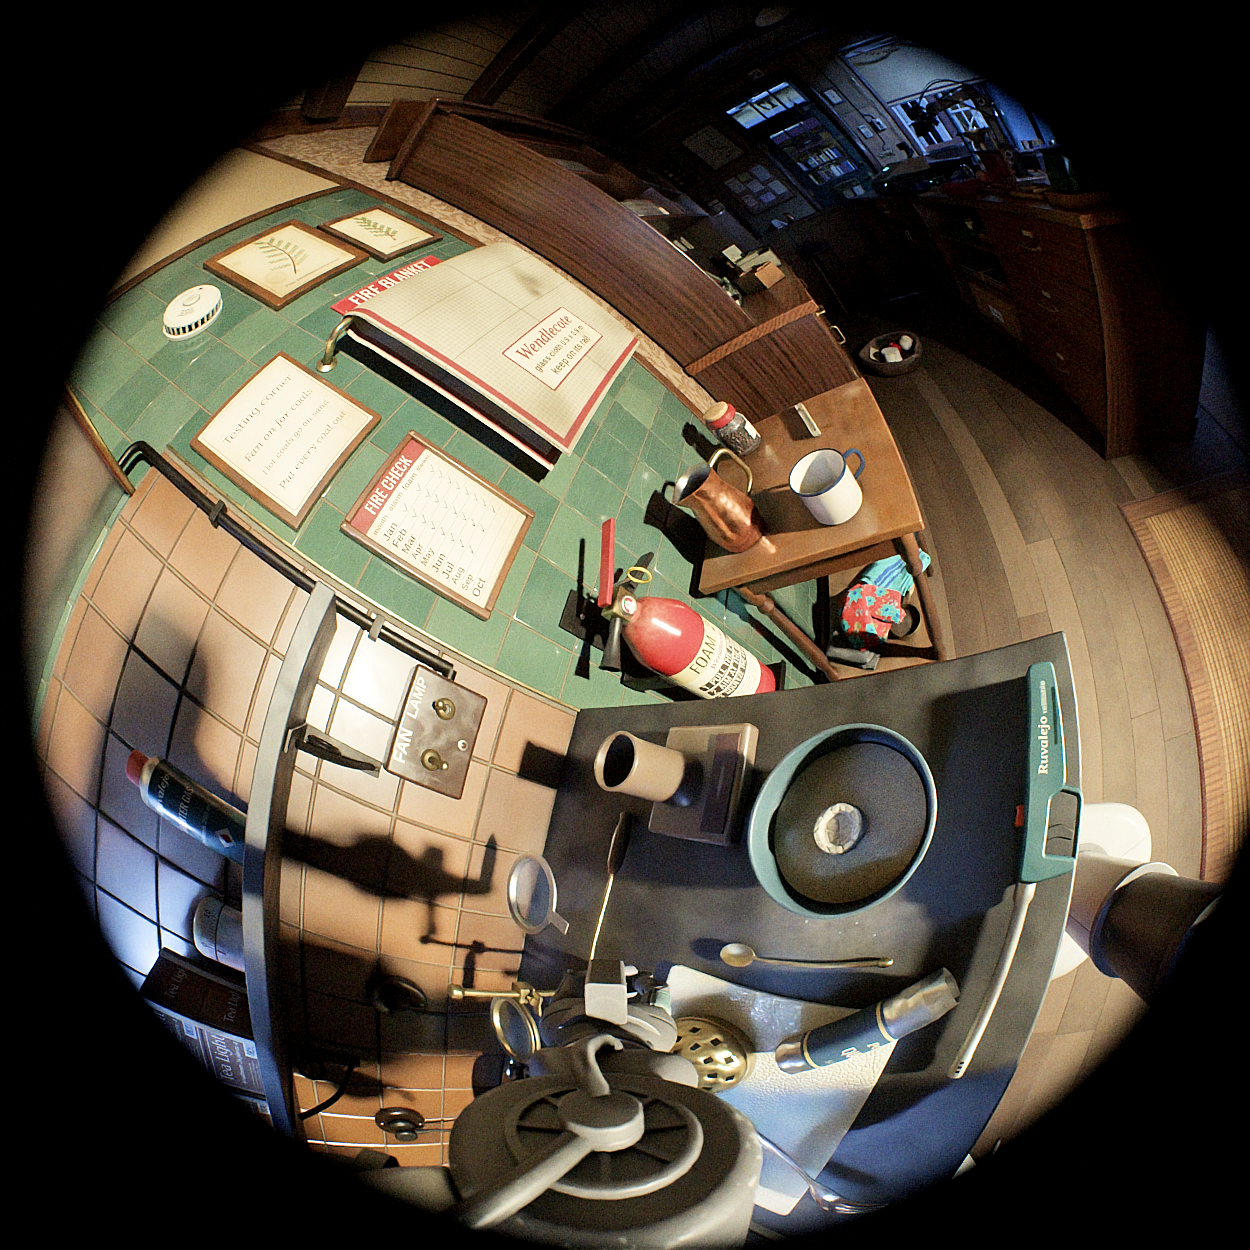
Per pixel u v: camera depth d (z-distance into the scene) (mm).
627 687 613
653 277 714
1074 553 623
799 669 1048
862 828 176
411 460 412
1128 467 407
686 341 890
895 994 106
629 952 273
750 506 643
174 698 133
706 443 950
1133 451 371
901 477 495
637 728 429
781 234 1884
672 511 783
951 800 175
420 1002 211
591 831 396
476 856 367
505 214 514
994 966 77
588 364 561
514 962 337
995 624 829
